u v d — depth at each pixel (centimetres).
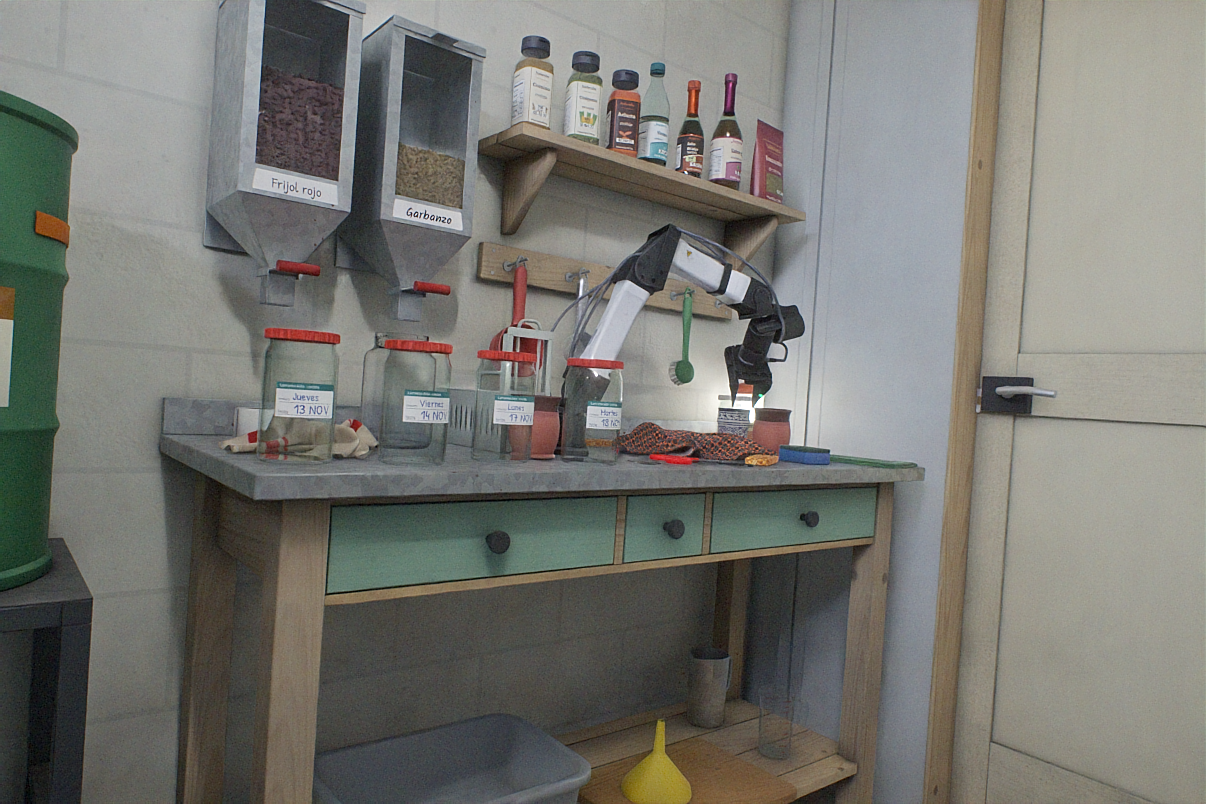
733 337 214.7
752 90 214.7
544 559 117.5
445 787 145.1
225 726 127.5
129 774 129.1
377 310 151.7
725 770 160.8
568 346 169.2
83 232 121.6
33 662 116.4
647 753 166.1
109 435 125.1
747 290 159.2
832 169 209.4
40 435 95.5
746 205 190.2
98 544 124.8
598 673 190.5
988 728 181.4
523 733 149.2
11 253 89.1
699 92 183.7
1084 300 171.2
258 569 107.8
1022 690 177.2
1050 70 178.9
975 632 184.8
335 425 115.5
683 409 204.1
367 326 150.6
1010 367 181.5
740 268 206.2
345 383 148.4
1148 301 161.8
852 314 202.6
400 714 158.6
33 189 91.7
